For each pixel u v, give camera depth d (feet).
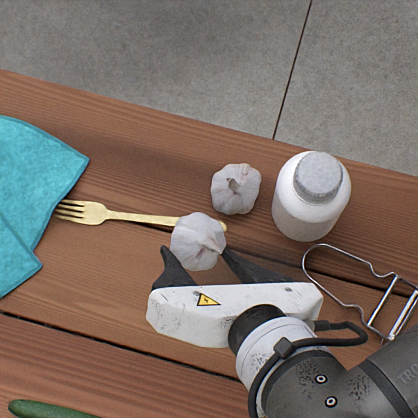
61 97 3.179
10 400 2.939
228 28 6.040
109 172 3.108
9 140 3.116
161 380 2.936
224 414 2.904
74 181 3.076
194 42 6.025
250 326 1.957
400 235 3.021
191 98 5.933
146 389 2.931
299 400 1.714
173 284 2.114
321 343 1.830
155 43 6.034
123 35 6.055
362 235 3.025
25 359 2.968
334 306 2.973
